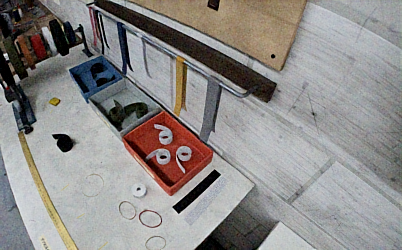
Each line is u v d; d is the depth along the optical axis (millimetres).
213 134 591
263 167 506
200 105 563
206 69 474
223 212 501
